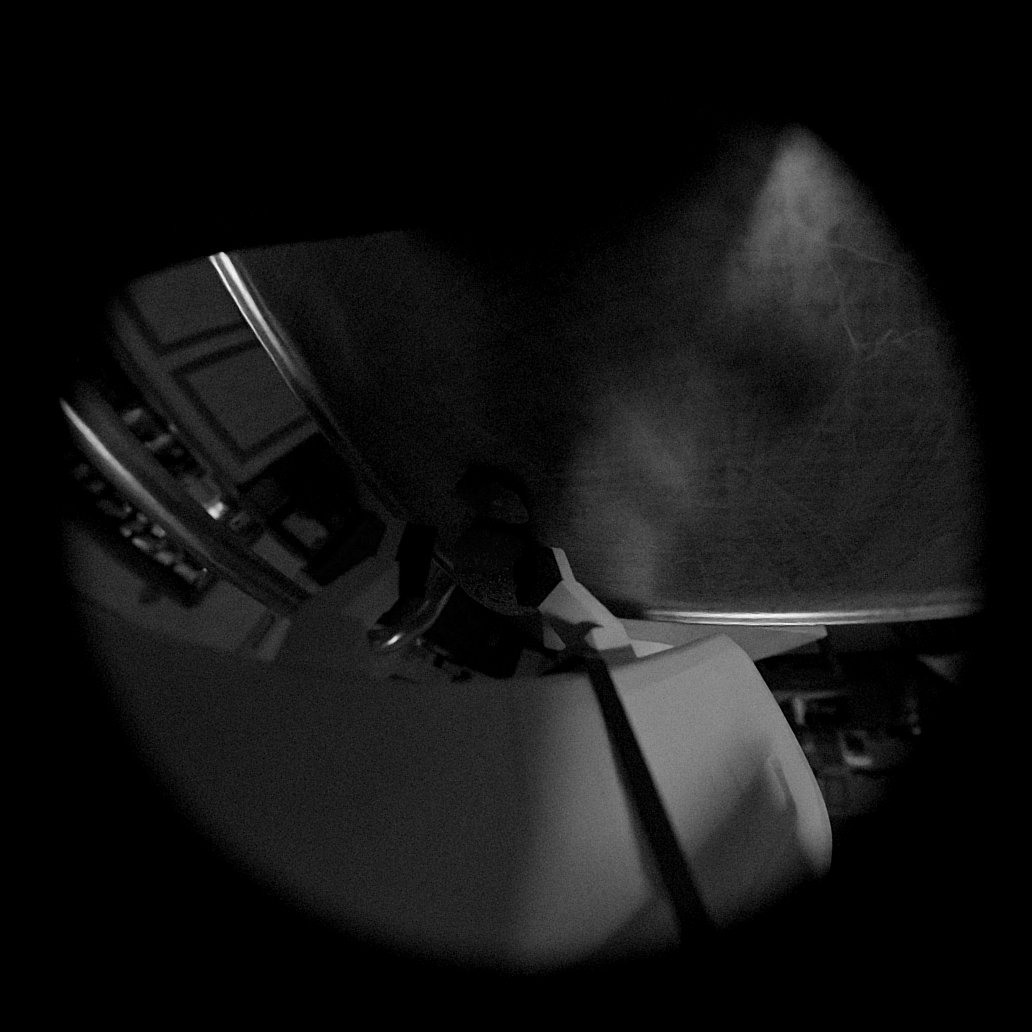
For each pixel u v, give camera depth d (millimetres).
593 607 64
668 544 97
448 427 92
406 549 55
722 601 114
